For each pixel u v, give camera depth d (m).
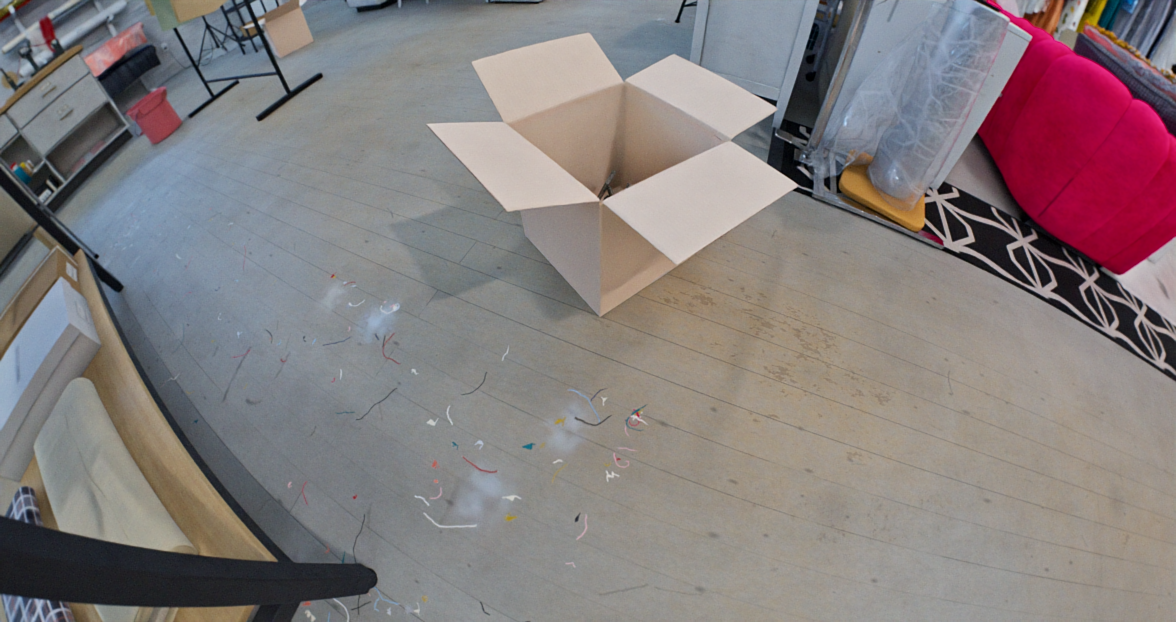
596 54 0.767
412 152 1.181
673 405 0.702
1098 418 0.595
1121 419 0.577
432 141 1.213
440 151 1.174
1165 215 0.556
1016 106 1.019
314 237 0.966
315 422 0.666
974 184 1.166
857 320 0.801
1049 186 0.880
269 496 0.572
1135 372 0.654
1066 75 0.701
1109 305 0.815
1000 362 0.721
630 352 0.764
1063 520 0.477
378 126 1.308
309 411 0.679
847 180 1.025
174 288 0.872
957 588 0.458
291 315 0.814
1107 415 0.594
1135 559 0.358
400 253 0.919
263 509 0.556
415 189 1.064
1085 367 0.688
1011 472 0.566
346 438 0.653
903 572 0.496
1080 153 0.729
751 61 1.118
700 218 0.527
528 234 0.916
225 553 0.321
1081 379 0.669
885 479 0.598
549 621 0.494
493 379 0.731
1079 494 0.499
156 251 0.981
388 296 0.844
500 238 0.940
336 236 0.964
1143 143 0.511
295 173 1.167
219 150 1.372
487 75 0.668
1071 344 0.737
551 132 0.768
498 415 0.691
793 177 1.088
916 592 0.471
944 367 0.724
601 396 0.713
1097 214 0.764
